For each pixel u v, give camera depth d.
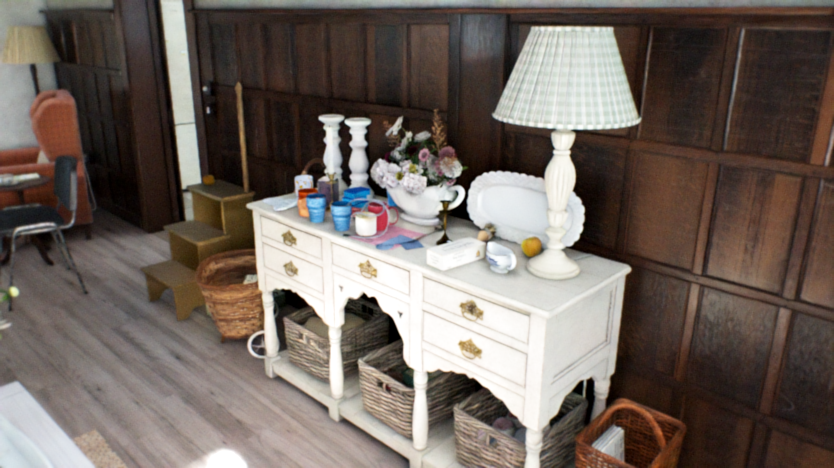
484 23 2.442
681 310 2.154
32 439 1.861
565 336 1.991
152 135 4.974
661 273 2.167
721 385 2.116
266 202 2.868
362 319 3.125
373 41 2.893
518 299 1.905
